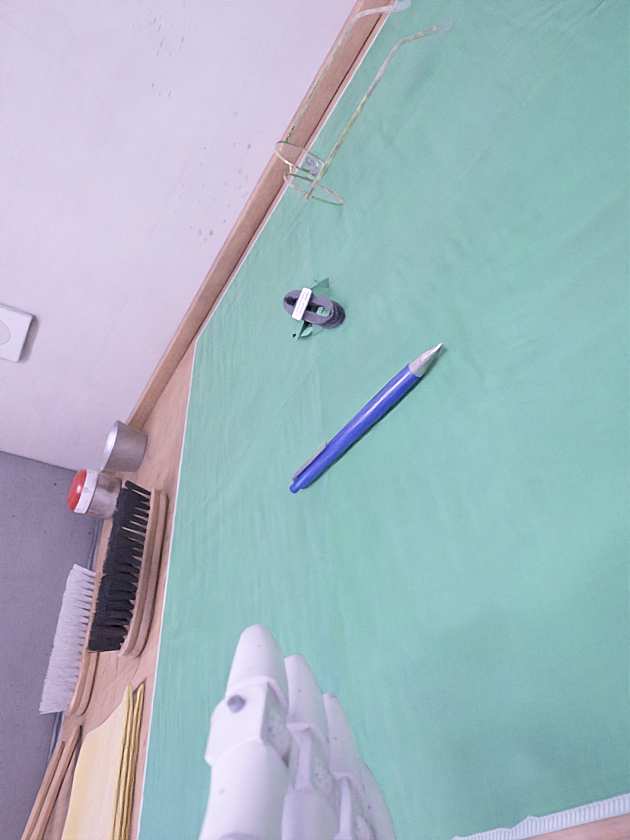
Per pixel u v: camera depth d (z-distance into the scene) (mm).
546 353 238
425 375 306
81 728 687
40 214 680
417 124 403
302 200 567
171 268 740
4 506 919
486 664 218
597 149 248
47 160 637
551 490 216
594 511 198
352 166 482
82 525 964
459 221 322
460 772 214
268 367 510
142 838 438
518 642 209
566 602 198
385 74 482
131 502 632
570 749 181
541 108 290
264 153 642
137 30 554
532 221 270
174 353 811
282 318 517
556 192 262
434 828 216
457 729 221
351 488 335
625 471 193
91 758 579
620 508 191
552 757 186
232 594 431
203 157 642
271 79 590
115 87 588
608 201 234
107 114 606
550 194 265
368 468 326
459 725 220
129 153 635
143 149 633
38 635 842
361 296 397
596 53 267
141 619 576
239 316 634
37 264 727
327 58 567
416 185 377
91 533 964
